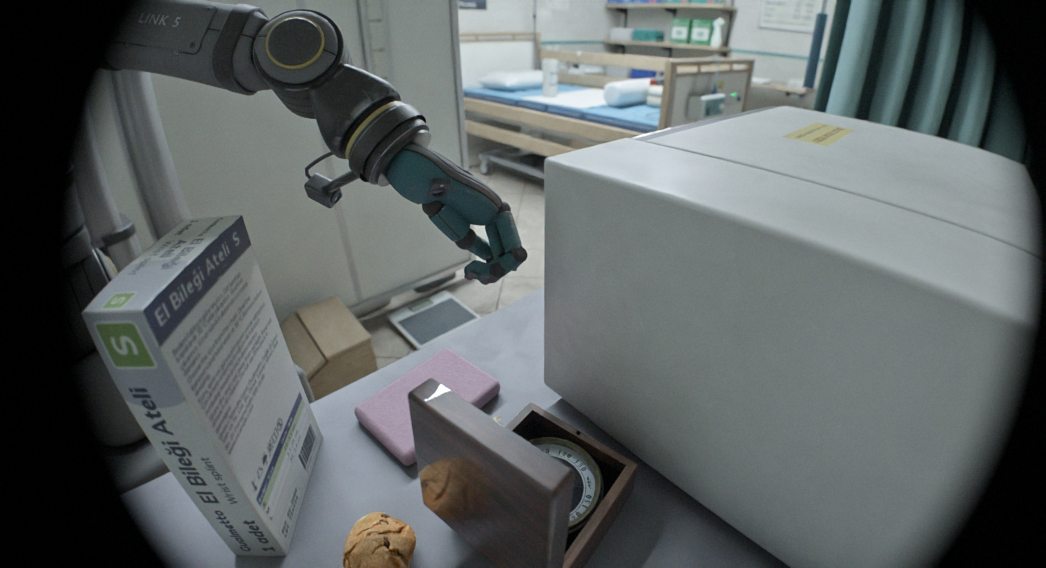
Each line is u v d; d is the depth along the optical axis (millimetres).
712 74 2332
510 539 212
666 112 2129
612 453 307
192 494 220
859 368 183
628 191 249
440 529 286
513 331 483
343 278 1717
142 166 478
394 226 1800
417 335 1769
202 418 198
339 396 392
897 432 176
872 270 167
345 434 355
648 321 271
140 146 468
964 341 147
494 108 3142
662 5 3959
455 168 315
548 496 178
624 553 274
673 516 297
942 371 156
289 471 284
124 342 168
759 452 238
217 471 213
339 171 1558
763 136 366
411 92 1645
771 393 221
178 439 199
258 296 268
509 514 203
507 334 478
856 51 658
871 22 628
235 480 219
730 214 209
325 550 267
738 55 3891
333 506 296
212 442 203
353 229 1676
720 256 219
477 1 3433
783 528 241
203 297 209
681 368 263
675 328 256
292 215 1491
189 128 1172
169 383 182
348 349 1342
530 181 3619
